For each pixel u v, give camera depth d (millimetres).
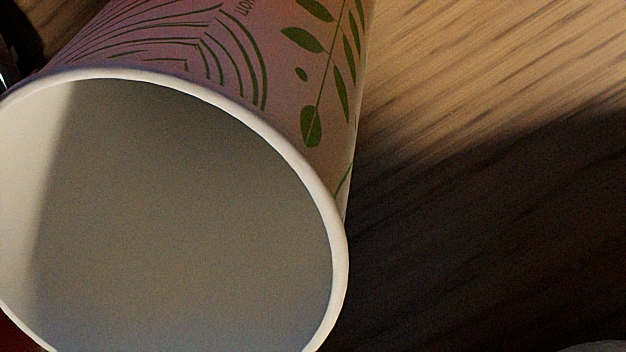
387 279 377
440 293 373
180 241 309
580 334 365
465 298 371
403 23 328
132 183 316
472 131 339
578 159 333
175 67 237
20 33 372
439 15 324
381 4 328
